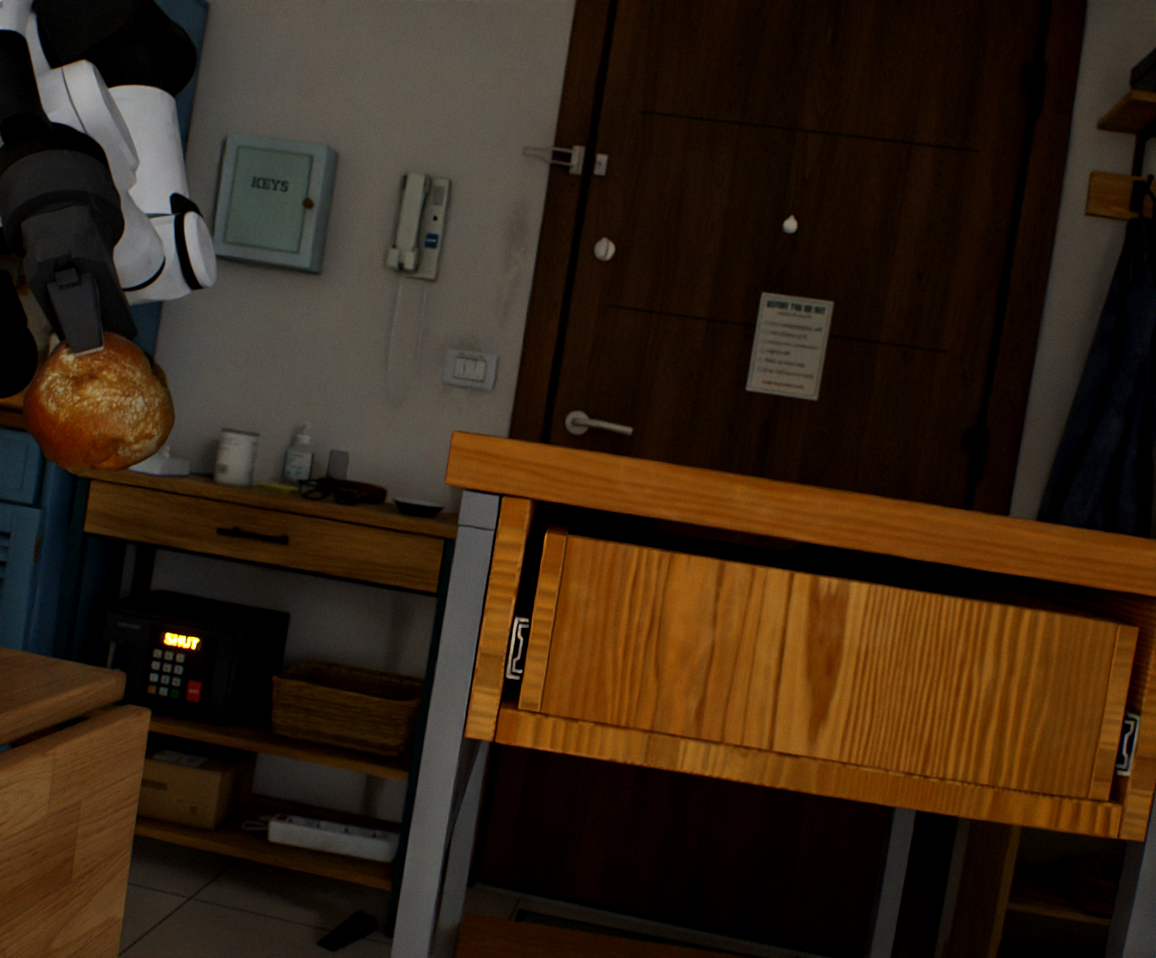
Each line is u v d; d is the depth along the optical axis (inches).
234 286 98.96
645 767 94.06
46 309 31.70
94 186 32.92
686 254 93.72
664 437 93.92
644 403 94.15
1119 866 86.23
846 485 91.94
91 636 96.20
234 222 95.77
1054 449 89.81
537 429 94.80
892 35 91.56
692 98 93.70
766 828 92.73
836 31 92.16
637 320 94.25
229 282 99.03
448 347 96.41
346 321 97.61
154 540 86.27
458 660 26.92
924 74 91.22
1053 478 85.74
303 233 95.02
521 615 27.06
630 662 26.80
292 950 79.48
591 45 94.28
